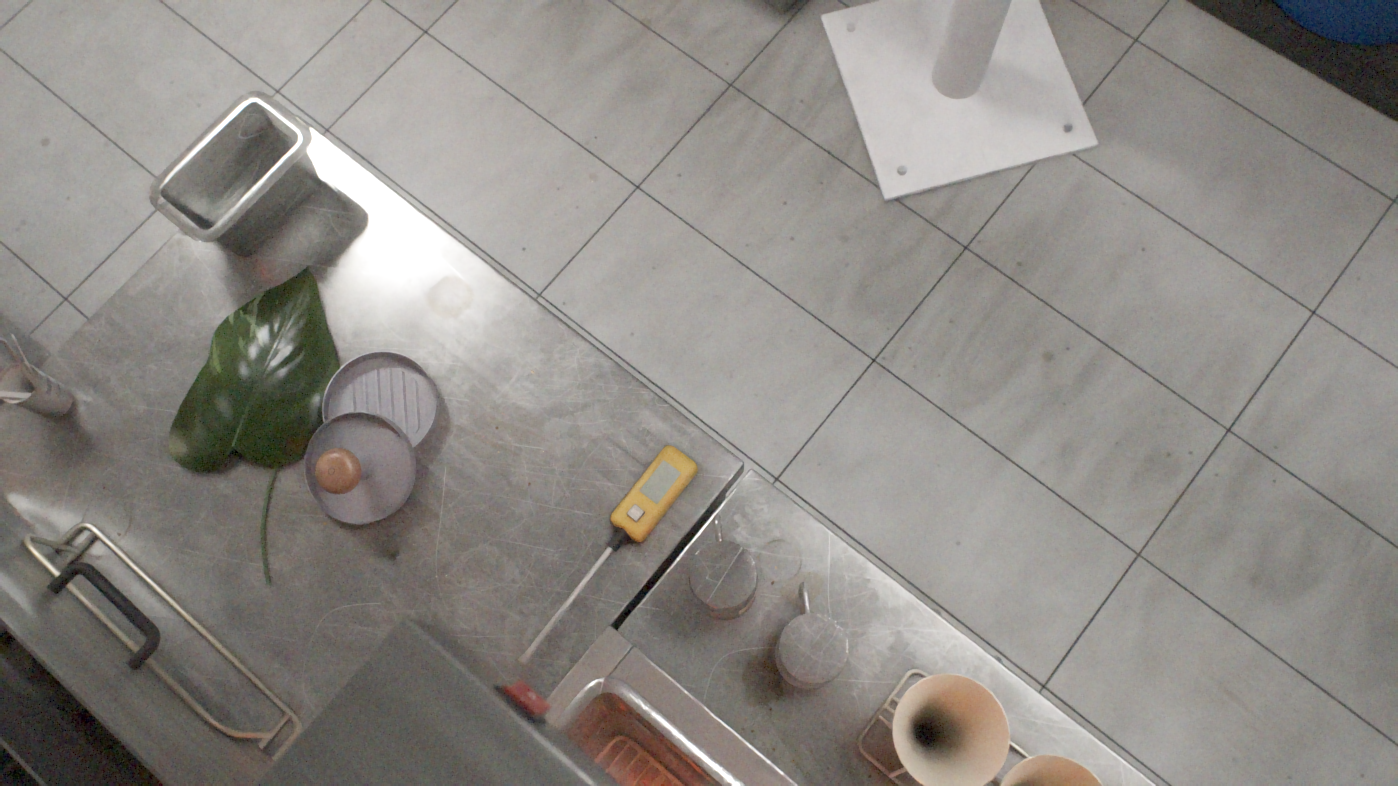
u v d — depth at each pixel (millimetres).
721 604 1065
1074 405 2119
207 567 1195
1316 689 1962
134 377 1258
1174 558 2034
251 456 1212
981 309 2179
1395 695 1955
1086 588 2024
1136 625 2003
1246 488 2064
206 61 2399
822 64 2343
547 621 1166
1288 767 1928
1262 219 2211
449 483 1211
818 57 2348
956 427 2116
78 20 2440
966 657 1141
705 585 1071
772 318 2190
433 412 1230
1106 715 1962
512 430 1225
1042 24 2337
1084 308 2173
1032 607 2018
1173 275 2185
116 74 2398
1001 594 2026
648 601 1168
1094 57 2325
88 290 2259
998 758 958
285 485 1217
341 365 1253
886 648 1146
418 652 522
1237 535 2041
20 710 917
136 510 1215
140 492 1221
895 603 1159
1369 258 2181
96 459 1233
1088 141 2258
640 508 1167
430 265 1284
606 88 2346
